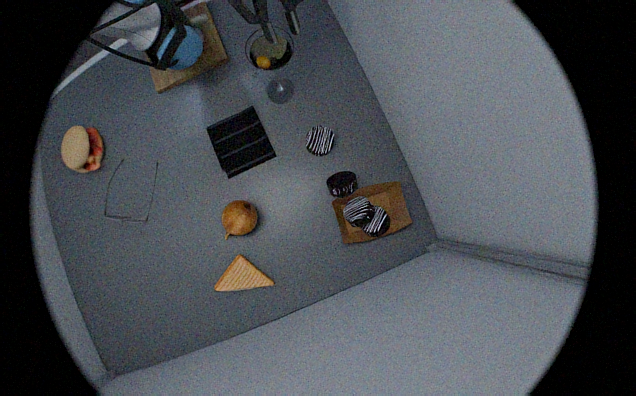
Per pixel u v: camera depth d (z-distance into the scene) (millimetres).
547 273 272
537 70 208
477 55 275
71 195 595
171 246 592
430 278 447
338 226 596
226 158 597
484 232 409
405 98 483
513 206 321
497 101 278
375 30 471
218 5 619
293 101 608
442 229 558
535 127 241
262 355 426
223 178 599
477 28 255
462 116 351
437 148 451
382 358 288
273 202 597
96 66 611
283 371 348
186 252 591
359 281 591
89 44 964
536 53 199
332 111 607
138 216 594
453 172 432
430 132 451
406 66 431
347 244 594
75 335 530
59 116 605
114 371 567
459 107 349
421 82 411
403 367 256
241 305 587
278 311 587
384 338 328
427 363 245
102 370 561
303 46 614
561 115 203
